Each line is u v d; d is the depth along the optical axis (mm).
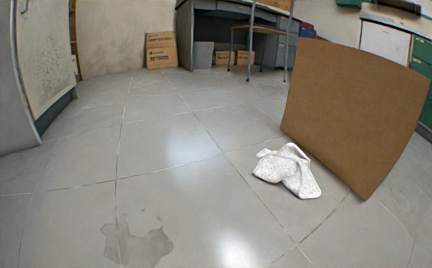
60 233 169
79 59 1311
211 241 229
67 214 213
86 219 221
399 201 215
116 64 1579
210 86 1009
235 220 267
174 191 322
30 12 197
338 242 193
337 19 1449
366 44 922
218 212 283
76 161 358
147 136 497
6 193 156
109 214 247
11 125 272
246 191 329
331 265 156
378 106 222
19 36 187
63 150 389
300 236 225
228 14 1465
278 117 655
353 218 230
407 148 436
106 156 396
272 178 342
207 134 522
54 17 391
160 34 1410
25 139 335
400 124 173
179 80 1137
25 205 172
